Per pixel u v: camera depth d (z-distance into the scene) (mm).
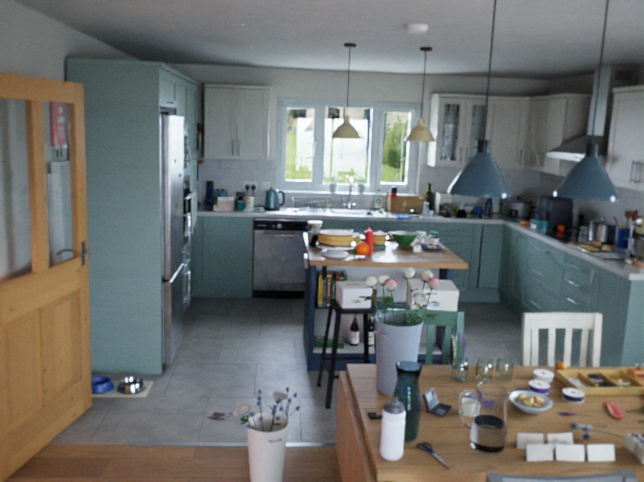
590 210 5929
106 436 3601
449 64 5674
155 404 4029
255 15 3482
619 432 2274
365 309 4042
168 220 4378
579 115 5785
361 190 6975
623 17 3137
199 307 6165
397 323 2623
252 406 3059
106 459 3359
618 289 4353
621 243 5121
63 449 3443
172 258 4492
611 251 4873
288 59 5767
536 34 3777
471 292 6700
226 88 6388
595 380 2704
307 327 4786
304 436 3688
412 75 6806
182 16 3607
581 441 2196
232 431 3715
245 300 6468
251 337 5358
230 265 6443
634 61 4932
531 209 6775
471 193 2178
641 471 2014
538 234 5677
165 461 3361
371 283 2435
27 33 3502
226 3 3163
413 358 2494
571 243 5168
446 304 4010
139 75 4140
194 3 3195
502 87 6890
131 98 4162
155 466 3309
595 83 5420
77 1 3262
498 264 6613
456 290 4013
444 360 3154
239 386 4353
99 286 4367
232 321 5769
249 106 6422
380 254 4511
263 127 6459
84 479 3166
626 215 5190
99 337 4431
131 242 4328
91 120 4170
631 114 4691
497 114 6587
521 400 2447
